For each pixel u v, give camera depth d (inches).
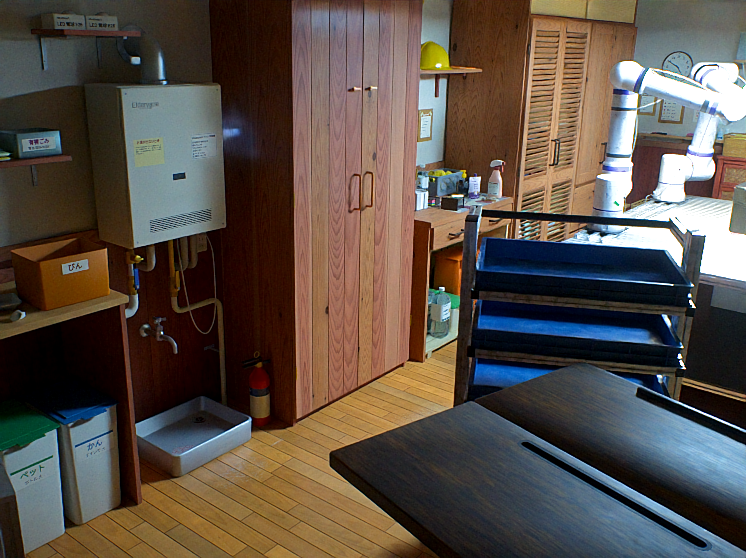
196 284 132.97
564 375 69.82
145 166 107.87
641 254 94.24
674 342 83.87
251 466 121.88
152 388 130.02
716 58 223.39
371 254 141.21
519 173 177.03
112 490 109.04
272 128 120.21
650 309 80.81
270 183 123.52
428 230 153.48
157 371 130.12
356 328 142.43
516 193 178.78
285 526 107.01
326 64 120.40
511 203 179.74
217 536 104.54
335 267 133.37
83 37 106.84
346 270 136.11
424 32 171.63
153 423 128.93
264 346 134.53
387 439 57.84
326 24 118.46
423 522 47.90
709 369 140.96
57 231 109.99
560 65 181.74
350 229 134.49
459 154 185.72
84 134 110.13
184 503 111.80
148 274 124.24
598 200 154.31
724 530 47.77
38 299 93.72
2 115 100.14
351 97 127.01
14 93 100.79
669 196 186.19
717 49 222.65
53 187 108.04
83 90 108.55
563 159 196.15
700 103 142.44
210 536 104.51
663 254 93.32
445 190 179.37
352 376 144.75
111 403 105.46
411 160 145.12
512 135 175.34
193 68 123.01
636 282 80.36
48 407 103.68
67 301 95.81
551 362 84.60
